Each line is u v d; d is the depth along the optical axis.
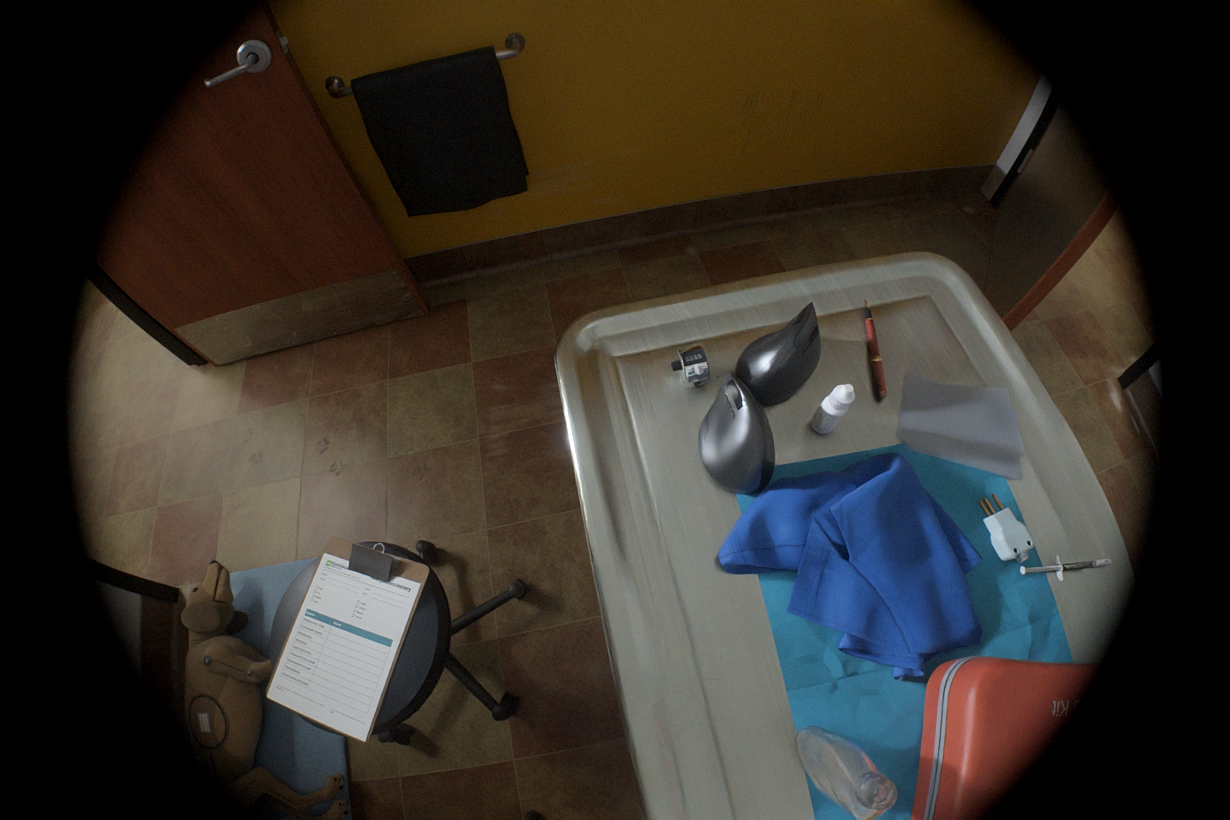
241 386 1.684
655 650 0.421
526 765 1.106
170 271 1.304
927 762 0.339
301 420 1.599
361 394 1.633
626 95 1.368
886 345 0.556
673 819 0.350
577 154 1.513
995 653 0.395
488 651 1.237
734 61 1.328
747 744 0.381
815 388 0.535
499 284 1.830
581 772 1.094
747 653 0.415
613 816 1.044
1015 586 0.421
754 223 1.910
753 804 0.359
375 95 1.128
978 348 0.547
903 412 0.515
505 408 1.575
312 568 0.874
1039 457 0.479
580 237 1.820
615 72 1.299
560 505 1.412
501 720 1.096
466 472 1.477
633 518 0.477
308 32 1.010
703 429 0.505
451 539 1.382
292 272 1.448
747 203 1.834
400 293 1.641
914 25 1.272
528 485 1.447
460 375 1.646
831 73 1.403
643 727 0.383
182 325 1.502
